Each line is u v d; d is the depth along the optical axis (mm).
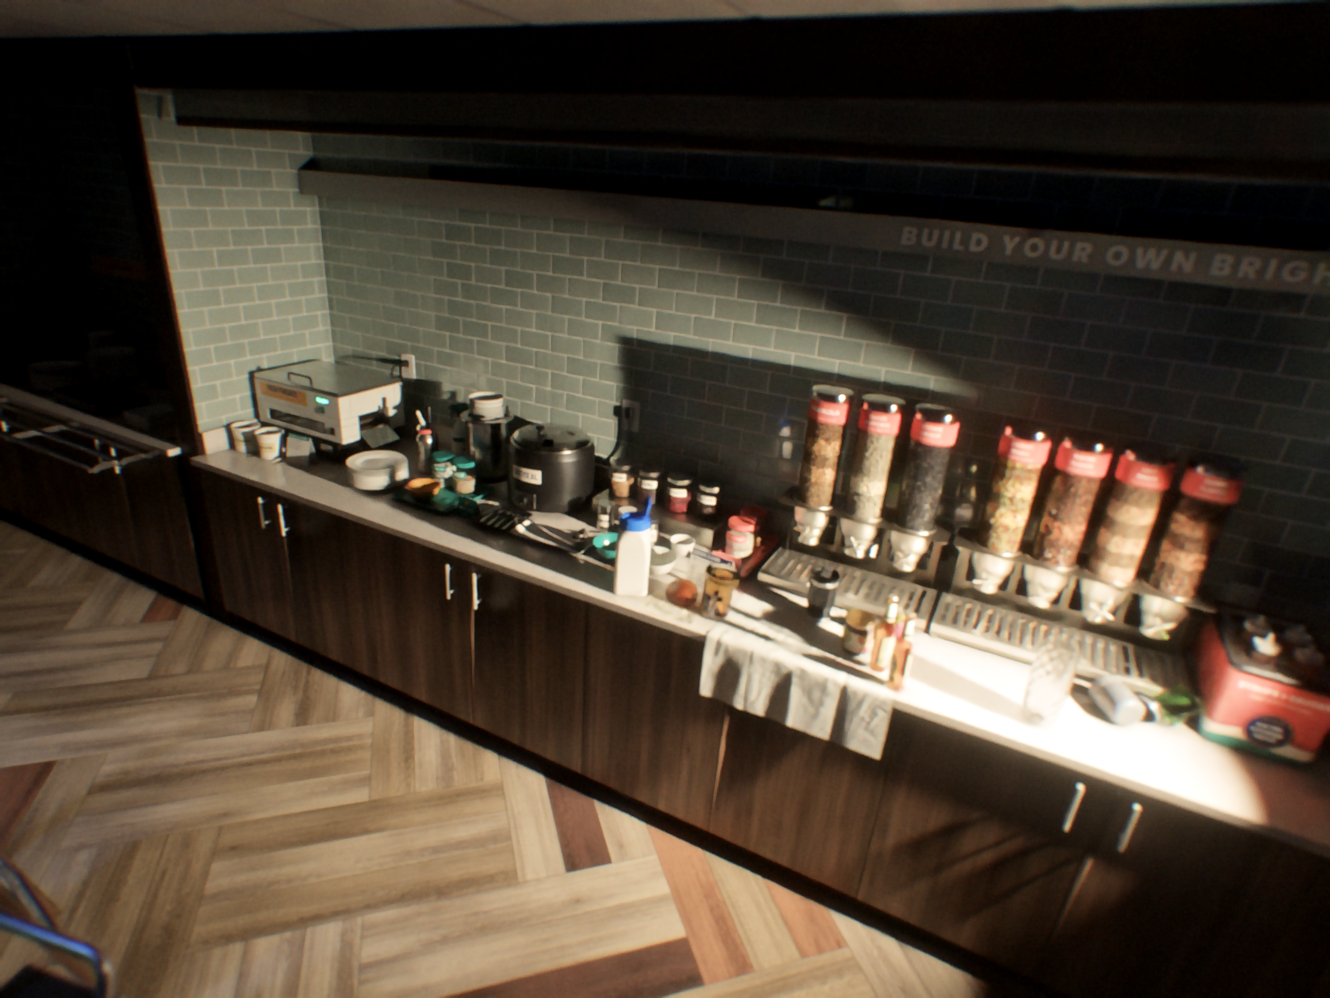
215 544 3295
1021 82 1439
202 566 3443
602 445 3048
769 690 2099
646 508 2247
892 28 1510
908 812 2056
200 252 2949
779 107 1710
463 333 3199
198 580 3468
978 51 1455
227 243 3036
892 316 2361
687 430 2841
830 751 2112
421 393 3429
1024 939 2013
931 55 1494
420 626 2796
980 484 2401
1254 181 1855
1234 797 1672
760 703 2126
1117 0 1290
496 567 2459
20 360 4088
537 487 2760
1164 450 1926
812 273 2434
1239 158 1367
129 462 3097
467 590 2608
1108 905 1868
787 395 2610
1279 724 1759
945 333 2304
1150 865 1784
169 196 2799
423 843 2437
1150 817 1746
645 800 2531
